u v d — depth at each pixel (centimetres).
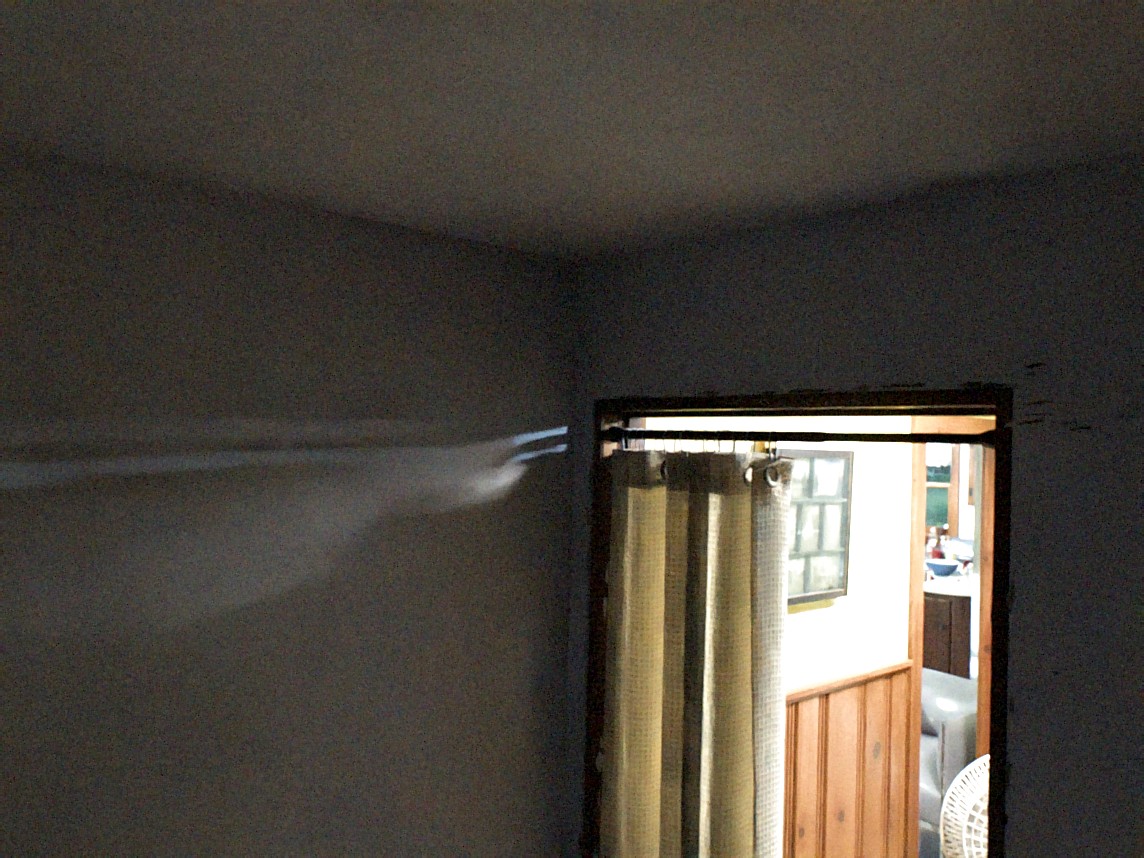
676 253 161.9
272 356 139.6
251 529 137.6
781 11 75.3
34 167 118.3
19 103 101.5
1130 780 105.3
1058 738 111.3
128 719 126.1
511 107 98.5
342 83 93.2
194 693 132.1
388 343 153.0
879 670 248.7
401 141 110.8
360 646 149.8
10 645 116.7
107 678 124.3
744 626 150.9
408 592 155.8
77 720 121.9
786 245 144.2
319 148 114.3
